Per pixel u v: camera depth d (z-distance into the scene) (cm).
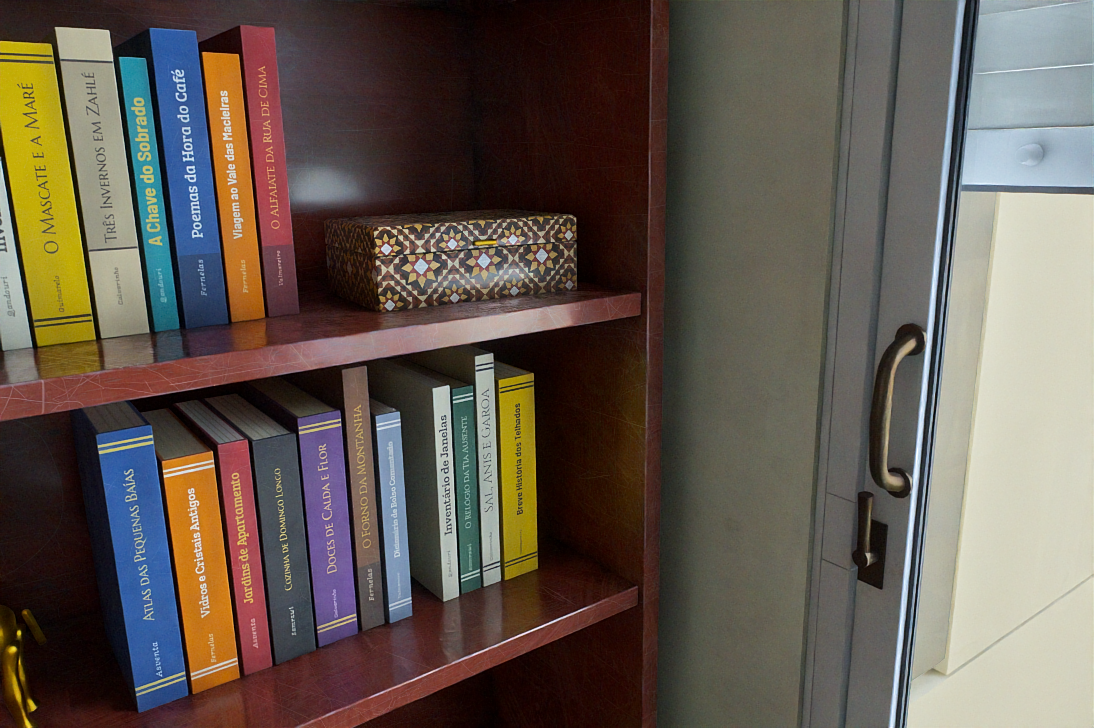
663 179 75.9
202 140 62.5
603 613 83.0
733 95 74.9
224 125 63.5
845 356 70.5
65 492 78.6
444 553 81.7
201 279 64.3
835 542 74.3
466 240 72.9
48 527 78.3
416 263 70.8
